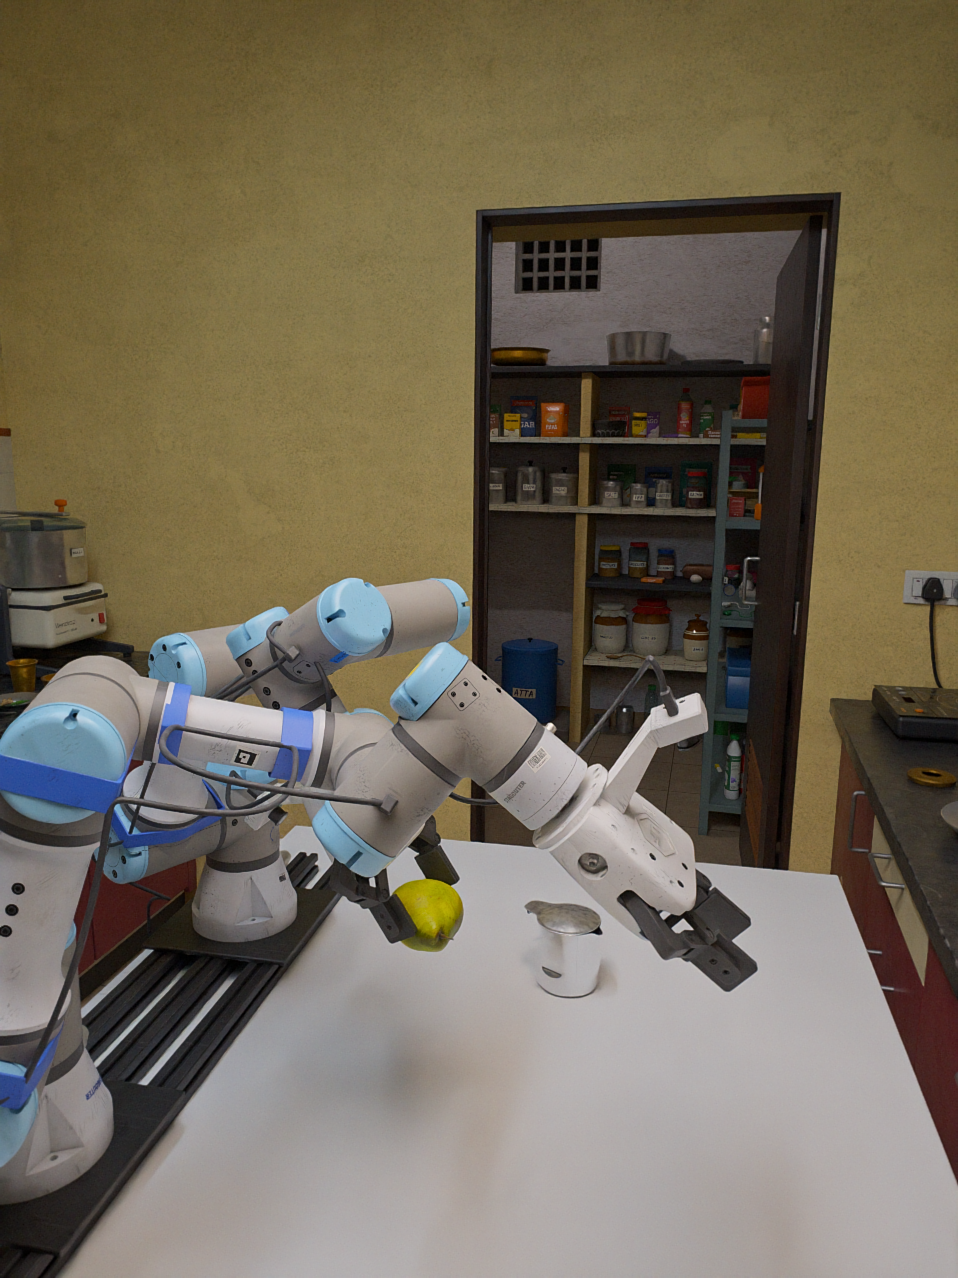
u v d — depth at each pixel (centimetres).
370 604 78.0
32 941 61.1
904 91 216.9
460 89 239.7
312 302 258.9
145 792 96.7
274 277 260.2
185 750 71.3
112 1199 77.7
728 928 71.3
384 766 64.5
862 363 229.3
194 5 251.8
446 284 249.4
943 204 219.1
